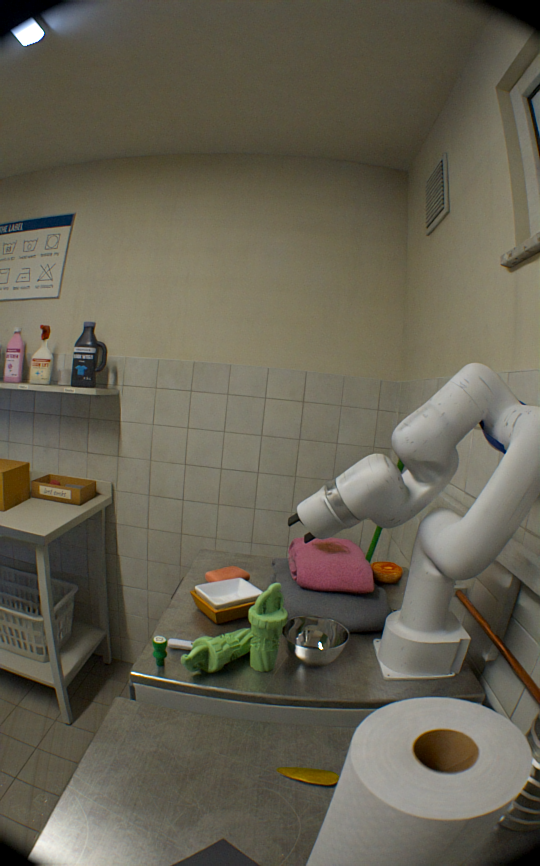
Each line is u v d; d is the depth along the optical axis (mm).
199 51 939
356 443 1791
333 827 201
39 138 1386
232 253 1733
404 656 628
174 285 1755
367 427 1783
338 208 1696
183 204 1715
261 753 441
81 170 1703
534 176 678
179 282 1753
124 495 1849
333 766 421
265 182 1693
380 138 1422
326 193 1690
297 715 573
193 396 1794
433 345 1320
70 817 273
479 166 883
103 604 1837
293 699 570
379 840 164
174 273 1750
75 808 289
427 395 1334
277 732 486
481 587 790
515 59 558
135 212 1724
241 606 786
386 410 1773
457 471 1024
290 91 1170
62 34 734
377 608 793
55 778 1047
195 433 1810
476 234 951
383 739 222
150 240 1737
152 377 1792
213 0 687
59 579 1909
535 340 684
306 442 1798
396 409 1738
